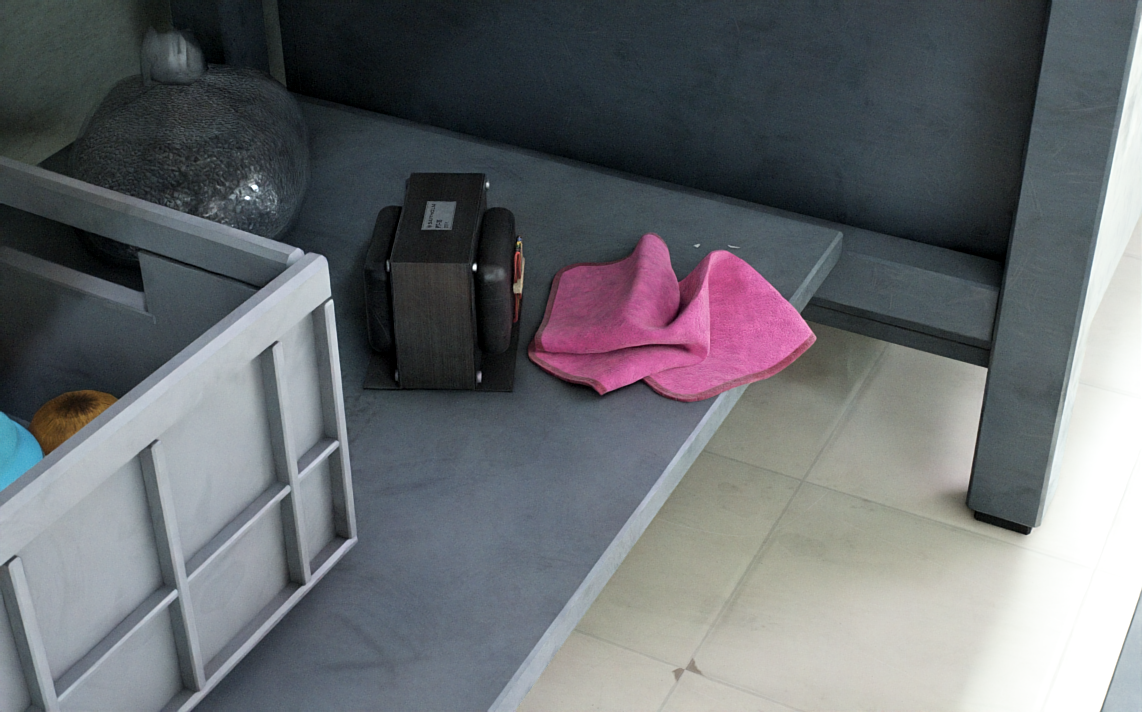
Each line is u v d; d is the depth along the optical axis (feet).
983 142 3.378
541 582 2.583
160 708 2.302
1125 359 4.180
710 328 3.099
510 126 3.921
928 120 3.410
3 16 3.714
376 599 2.556
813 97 3.507
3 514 1.879
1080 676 3.299
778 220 3.471
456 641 2.480
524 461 2.828
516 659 2.449
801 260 3.342
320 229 3.462
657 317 3.057
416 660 2.449
